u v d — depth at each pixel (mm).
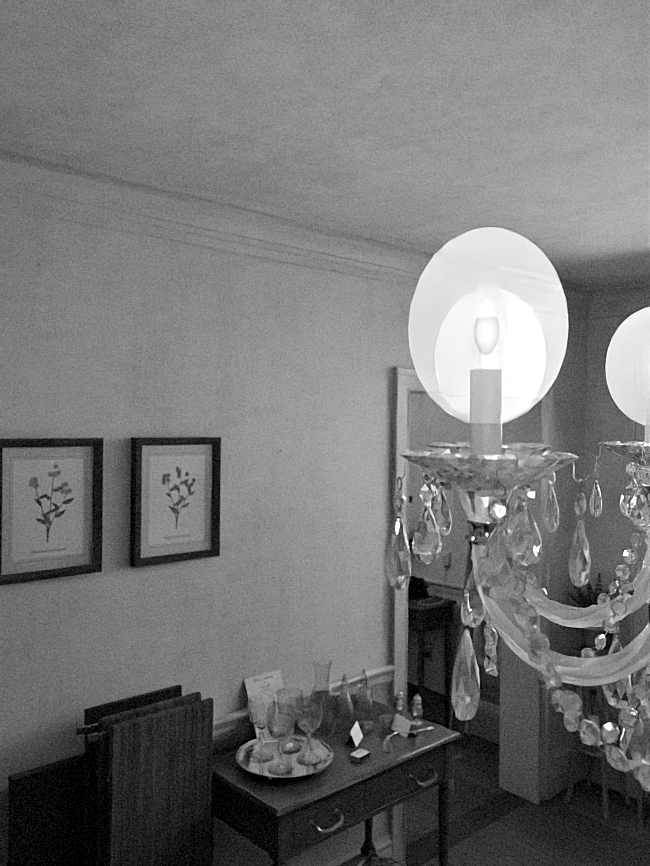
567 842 3372
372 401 2925
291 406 2653
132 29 1363
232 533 2491
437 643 4737
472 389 530
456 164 2054
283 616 2639
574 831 3463
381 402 2958
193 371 2384
